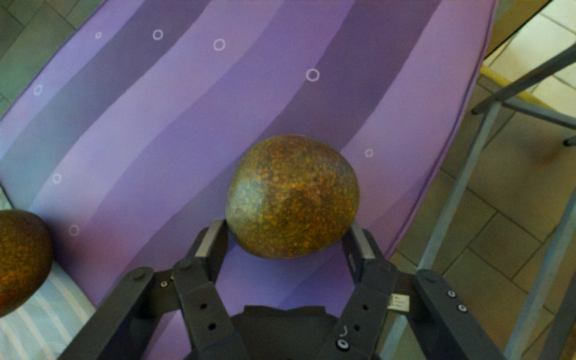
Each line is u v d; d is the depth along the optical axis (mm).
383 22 192
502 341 845
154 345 198
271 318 87
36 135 234
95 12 242
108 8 238
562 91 881
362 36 194
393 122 185
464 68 184
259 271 191
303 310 92
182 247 201
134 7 230
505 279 859
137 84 221
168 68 217
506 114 903
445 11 186
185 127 210
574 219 729
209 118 207
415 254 909
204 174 204
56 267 216
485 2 186
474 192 898
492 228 878
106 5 240
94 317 86
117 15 233
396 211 183
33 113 238
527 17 681
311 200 111
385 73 189
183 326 196
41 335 213
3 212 186
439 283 102
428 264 778
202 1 218
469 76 185
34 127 236
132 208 211
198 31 216
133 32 227
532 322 723
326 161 116
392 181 184
